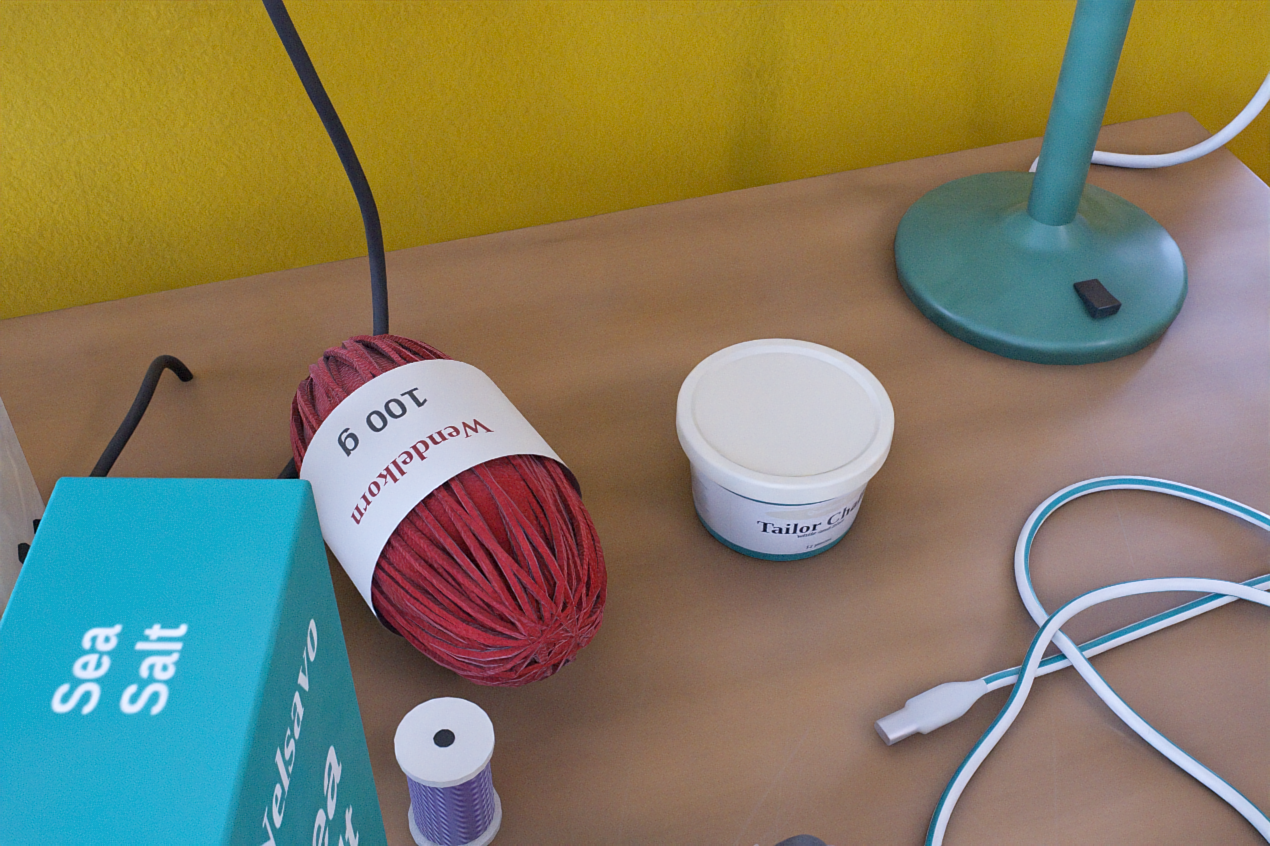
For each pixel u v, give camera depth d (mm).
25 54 613
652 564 542
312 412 505
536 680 477
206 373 615
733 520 532
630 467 578
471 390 496
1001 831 464
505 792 472
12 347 626
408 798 470
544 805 468
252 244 711
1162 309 632
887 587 536
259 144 675
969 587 536
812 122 766
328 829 303
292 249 720
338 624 311
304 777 280
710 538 552
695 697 499
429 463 466
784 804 470
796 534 529
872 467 514
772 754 483
